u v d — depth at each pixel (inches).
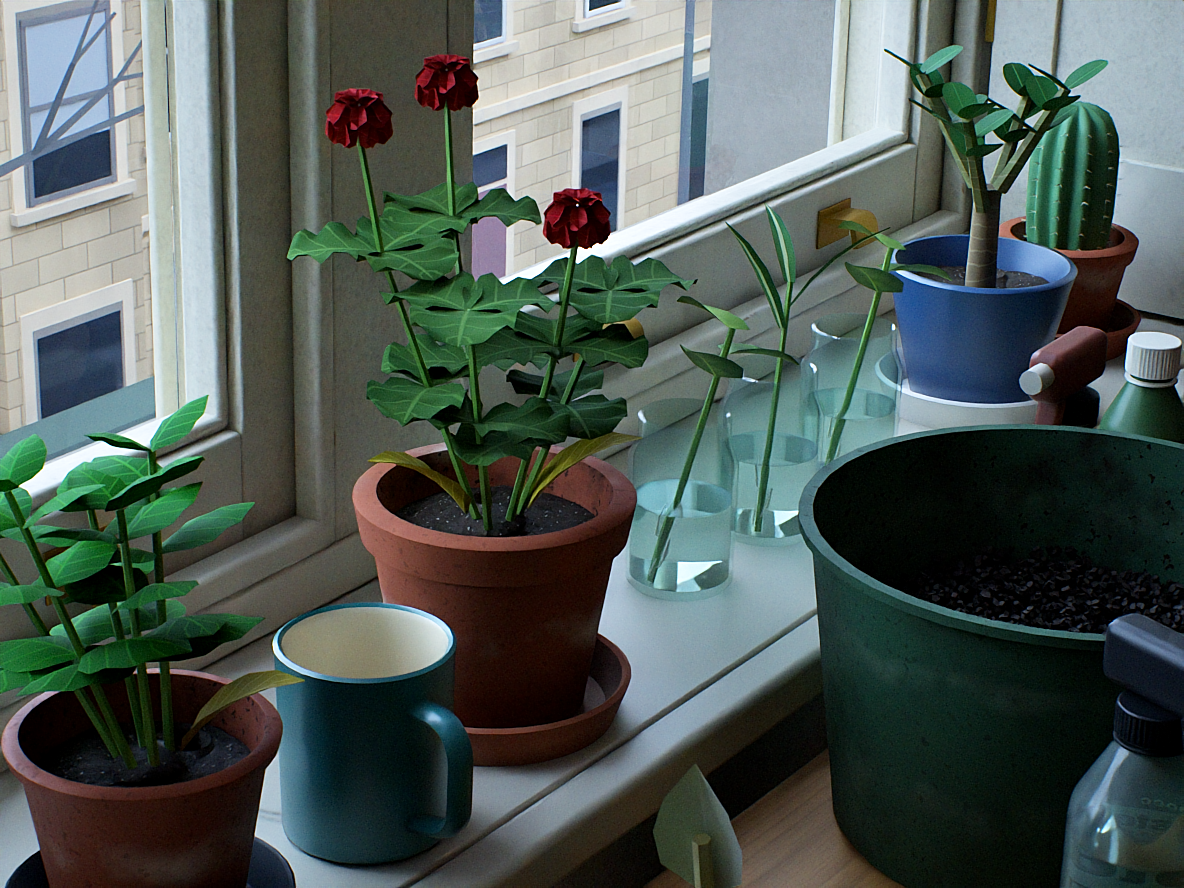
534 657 50.93
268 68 53.29
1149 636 44.73
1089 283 72.99
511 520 51.66
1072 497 56.38
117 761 44.25
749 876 51.49
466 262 60.47
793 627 57.55
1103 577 55.24
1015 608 54.12
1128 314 75.28
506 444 50.08
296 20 53.05
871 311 64.34
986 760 48.58
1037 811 48.73
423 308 47.88
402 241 50.48
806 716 59.18
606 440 51.53
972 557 56.14
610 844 53.10
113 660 41.81
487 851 48.25
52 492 51.39
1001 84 77.64
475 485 53.96
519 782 50.67
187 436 54.32
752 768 57.55
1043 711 47.69
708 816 38.04
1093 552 56.54
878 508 55.16
